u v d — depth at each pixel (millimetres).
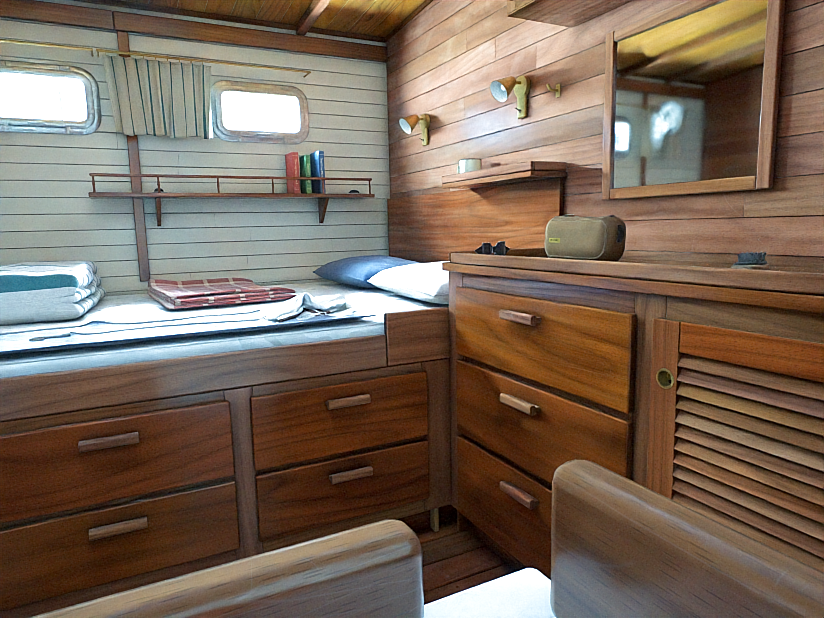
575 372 1245
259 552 1573
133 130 2454
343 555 139
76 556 1346
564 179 1924
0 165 2341
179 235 2681
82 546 1350
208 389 1454
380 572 141
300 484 1582
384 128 3082
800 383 837
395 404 1688
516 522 1492
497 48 2185
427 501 1806
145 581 1444
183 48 2595
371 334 1674
